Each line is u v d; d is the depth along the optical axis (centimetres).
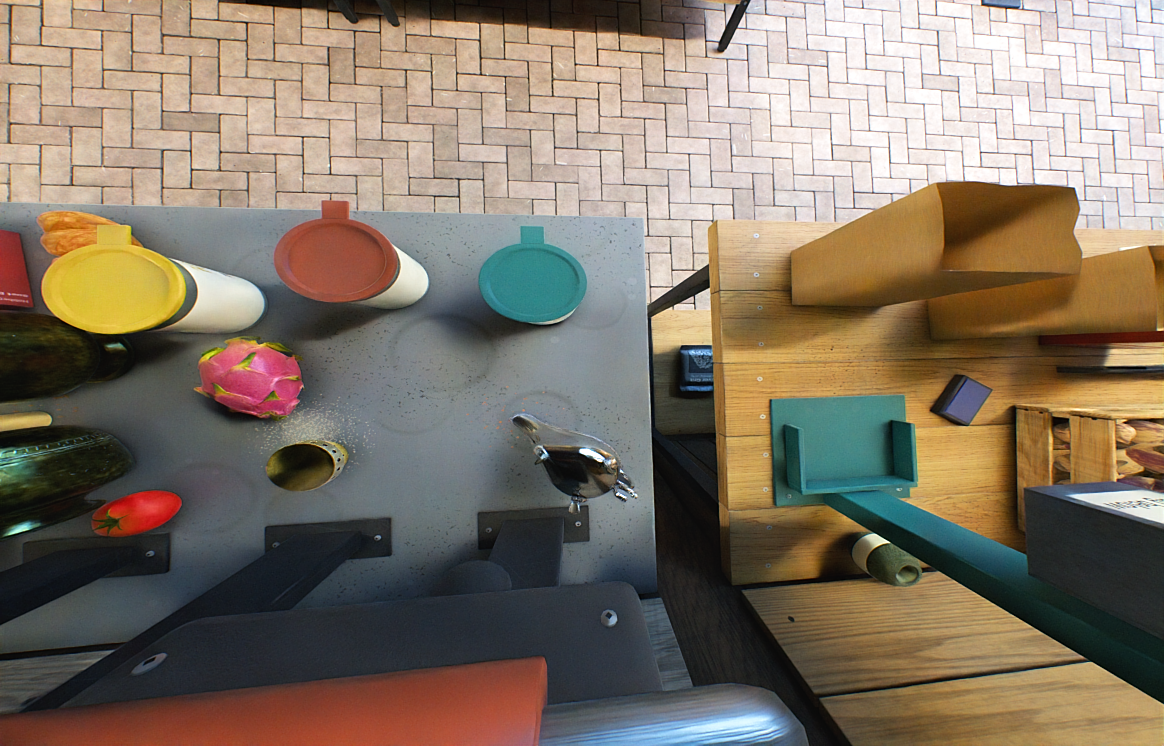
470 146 120.4
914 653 29.4
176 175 110.5
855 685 26.7
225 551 34.4
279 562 29.8
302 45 115.9
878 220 29.7
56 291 26.0
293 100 114.8
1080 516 19.4
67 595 32.8
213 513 34.3
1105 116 149.3
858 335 42.3
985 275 26.2
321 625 9.5
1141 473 45.0
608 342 39.0
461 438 37.0
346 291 28.3
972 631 31.6
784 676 28.9
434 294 37.1
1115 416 36.0
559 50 124.8
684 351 102.9
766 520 40.4
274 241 35.6
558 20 125.0
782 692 27.6
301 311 35.7
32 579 28.1
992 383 44.1
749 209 130.8
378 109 117.6
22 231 33.3
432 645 8.8
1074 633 20.2
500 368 37.7
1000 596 23.8
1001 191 26.5
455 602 10.3
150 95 110.3
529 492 37.6
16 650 32.3
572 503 28.8
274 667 8.2
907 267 27.2
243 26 113.9
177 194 110.3
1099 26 150.3
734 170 130.7
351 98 116.7
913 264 26.7
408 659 8.4
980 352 44.0
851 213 135.3
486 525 36.6
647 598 38.4
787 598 36.3
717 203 129.5
